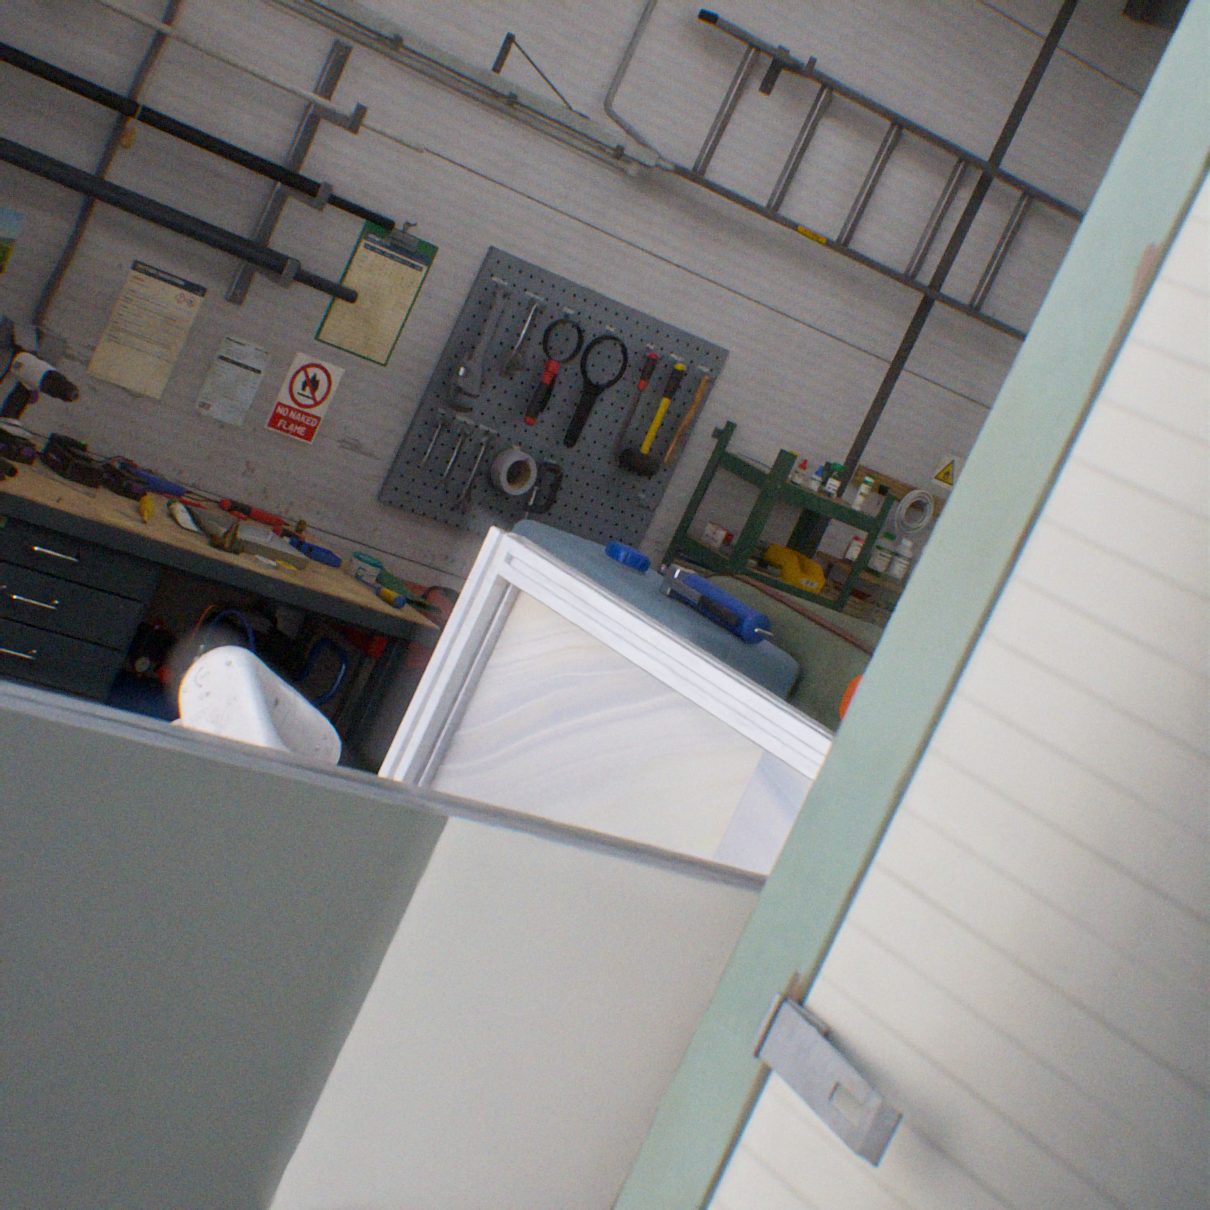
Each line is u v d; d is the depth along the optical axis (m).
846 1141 1.373
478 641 2.888
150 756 1.400
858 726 1.475
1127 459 1.393
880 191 7.759
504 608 2.880
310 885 1.490
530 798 2.793
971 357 8.170
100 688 6.177
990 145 7.918
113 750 1.385
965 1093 1.365
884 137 7.630
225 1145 1.523
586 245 7.285
